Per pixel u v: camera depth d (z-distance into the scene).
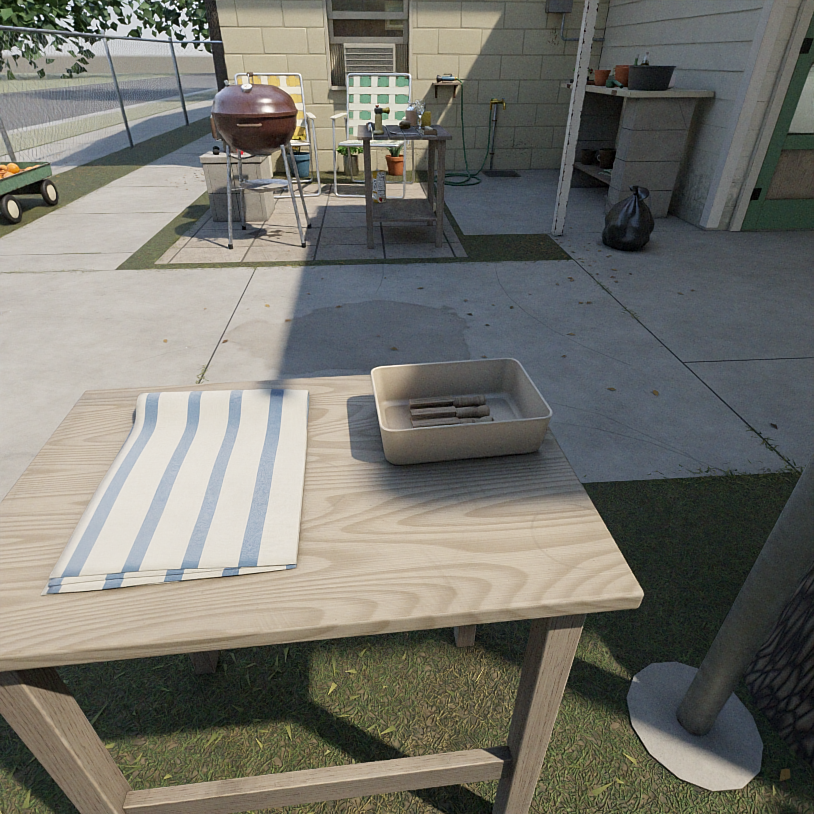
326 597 0.445
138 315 2.411
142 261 3.051
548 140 5.459
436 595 0.447
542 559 0.480
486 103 5.235
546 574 0.466
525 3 4.820
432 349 2.135
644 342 2.191
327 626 0.426
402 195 4.385
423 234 3.529
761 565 0.715
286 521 0.510
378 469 0.584
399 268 2.955
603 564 0.475
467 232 3.567
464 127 5.336
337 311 2.453
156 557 0.471
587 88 4.037
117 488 0.546
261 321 2.358
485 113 5.281
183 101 8.906
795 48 3.041
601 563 0.476
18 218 3.745
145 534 0.494
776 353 2.111
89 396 0.708
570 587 0.454
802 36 3.011
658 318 2.393
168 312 2.440
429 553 0.485
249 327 2.306
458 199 4.397
